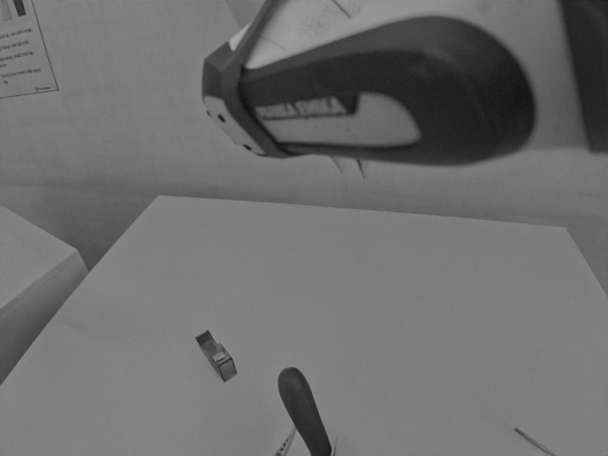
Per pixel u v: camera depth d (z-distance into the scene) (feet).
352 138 0.507
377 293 3.135
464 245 3.630
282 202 4.832
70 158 4.942
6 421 2.111
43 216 5.889
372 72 0.359
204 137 4.391
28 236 3.569
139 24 3.583
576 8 0.217
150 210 4.341
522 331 2.712
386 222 3.996
